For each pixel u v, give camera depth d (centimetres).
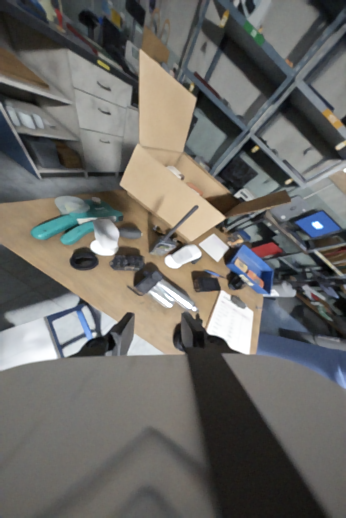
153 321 30.8
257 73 105.2
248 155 144.0
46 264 26.3
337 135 91.4
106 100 91.2
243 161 135.5
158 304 33.5
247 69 106.2
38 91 71.5
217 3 78.0
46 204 32.4
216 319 39.6
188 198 36.3
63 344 69.1
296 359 70.0
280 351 77.7
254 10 80.5
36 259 25.9
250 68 105.2
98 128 102.8
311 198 143.4
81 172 130.7
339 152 109.2
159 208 41.4
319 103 83.1
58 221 28.4
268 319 166.4
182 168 53.6
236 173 146.3
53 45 66.5
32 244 26.8
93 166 128.1
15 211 28.3
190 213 21.8
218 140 147.6
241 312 46.5
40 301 73.0
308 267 202.4
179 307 36.0
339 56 85.4
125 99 97.6
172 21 107.6
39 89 71.9
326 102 85.0
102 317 83.2
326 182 129.2
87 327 62.8
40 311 71.1
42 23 55.6
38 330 26.8
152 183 37.3
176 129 39.0
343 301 215.8
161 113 31.9
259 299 56.8
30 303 70.7
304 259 197.5
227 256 61.9
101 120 99.5
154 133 34.3
